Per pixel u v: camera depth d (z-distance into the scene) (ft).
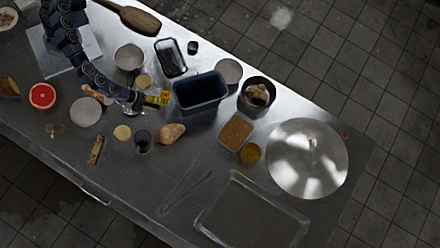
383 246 8.887
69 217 8.339
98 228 8.340
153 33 6.858
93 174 5.990
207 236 5.892
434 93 10.344
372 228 8.994
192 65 6.745
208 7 10.368
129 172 6.063
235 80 6.661
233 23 10.295
